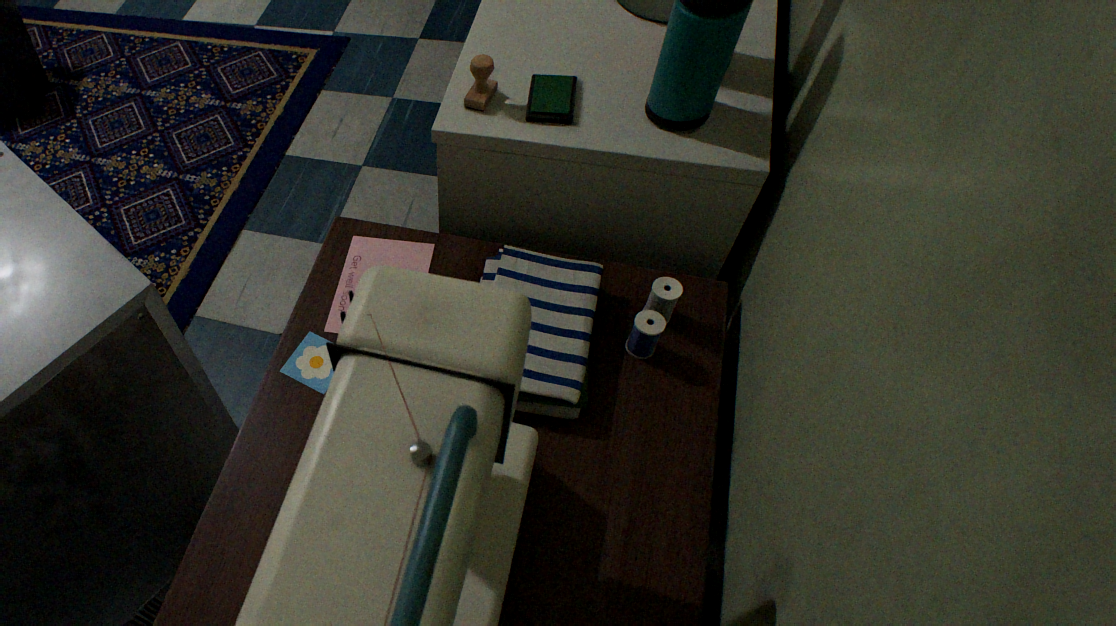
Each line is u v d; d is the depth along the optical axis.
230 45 2.446
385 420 0.437
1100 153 0.291
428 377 0.449
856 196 0.528
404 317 0.475
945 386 0.358
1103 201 0.283
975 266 0.356
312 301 0.861
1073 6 0.331
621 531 0.659
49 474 0.821
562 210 0.858
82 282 0.778
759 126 0.751
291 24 2.466
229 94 2.295
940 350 0.370
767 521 0.563
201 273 1.885
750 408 0.674
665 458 0.691
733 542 0.636
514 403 0.508
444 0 2.410
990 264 0.344
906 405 0.391
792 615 0.478
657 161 0.752
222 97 2.292
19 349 0.739
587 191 0.820
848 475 0.441
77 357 0.747
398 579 0.384
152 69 2.437
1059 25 0.337
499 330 0.458
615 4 0.901
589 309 0.752
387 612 0.375
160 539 1.090
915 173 0.443
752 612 0.552
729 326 0.827
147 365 0.835
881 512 0.392
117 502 0.951
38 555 0.894
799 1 0.836
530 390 0.710
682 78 0.711
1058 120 0.321
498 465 0.632
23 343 0.743
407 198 1.930
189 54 2.453
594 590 0.634
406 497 0.408
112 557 1.021
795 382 0.569
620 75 0.827
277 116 2.195
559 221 0.875
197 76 2.375
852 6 0.639
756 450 0.629
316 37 2.394
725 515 0.678
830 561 0.440
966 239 0.370
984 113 0.381
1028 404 0.297
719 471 0.734
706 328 0.762
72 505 0.885
